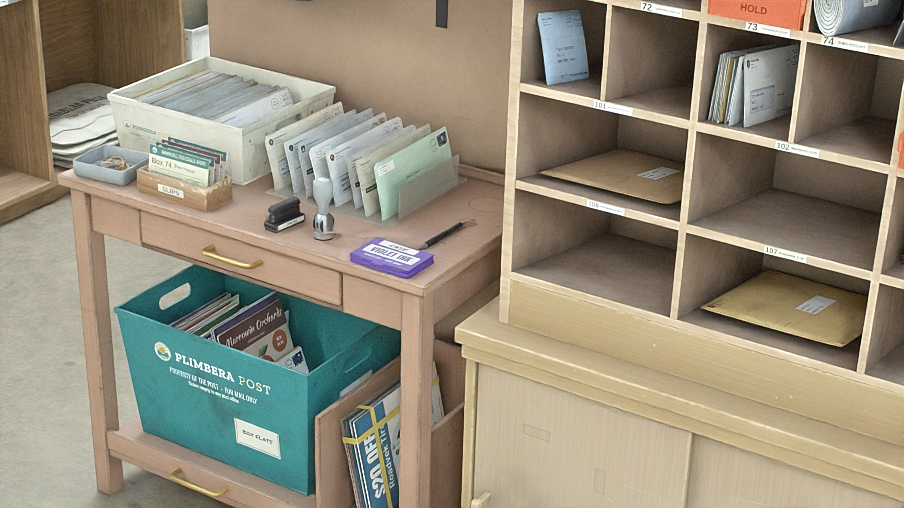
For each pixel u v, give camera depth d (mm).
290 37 3066
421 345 2548
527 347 2444
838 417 2241
